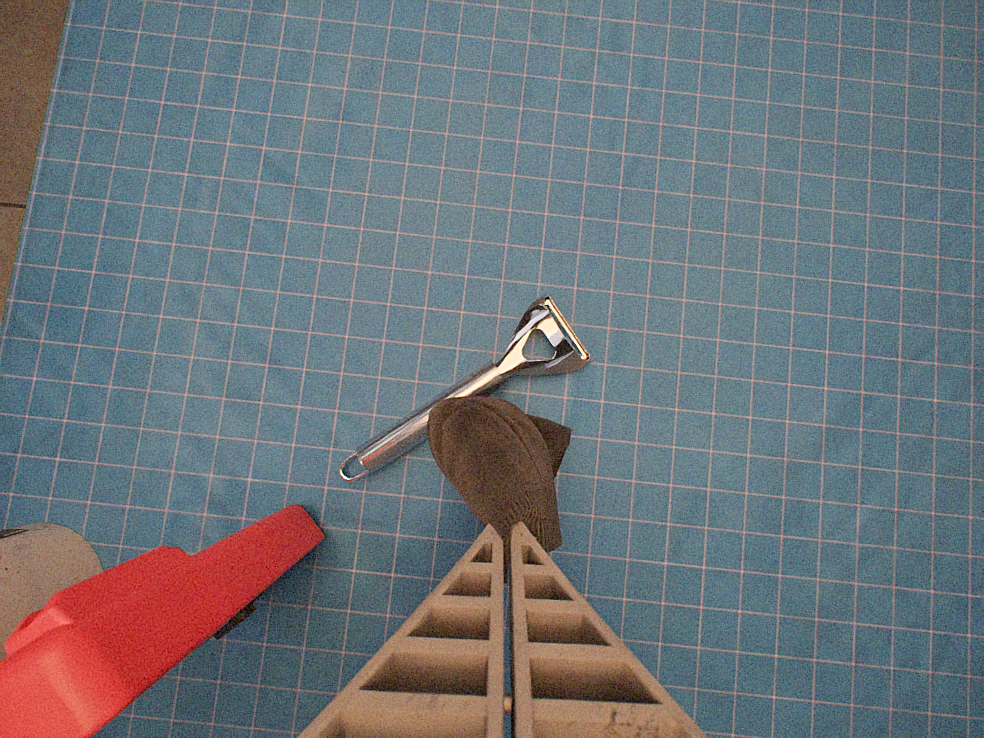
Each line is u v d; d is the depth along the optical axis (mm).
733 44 320
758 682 282
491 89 314
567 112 313
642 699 84
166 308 297
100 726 112
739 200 310
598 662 88
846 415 298
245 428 291
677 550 288
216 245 301
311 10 317
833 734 280
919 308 305
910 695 283
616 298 302
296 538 239
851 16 323
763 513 291
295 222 303
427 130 311
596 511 290
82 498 285
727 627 285
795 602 287
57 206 302
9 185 1131
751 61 319
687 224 308
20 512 284
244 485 288
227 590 171
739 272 305
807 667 283
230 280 299
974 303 306
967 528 292
